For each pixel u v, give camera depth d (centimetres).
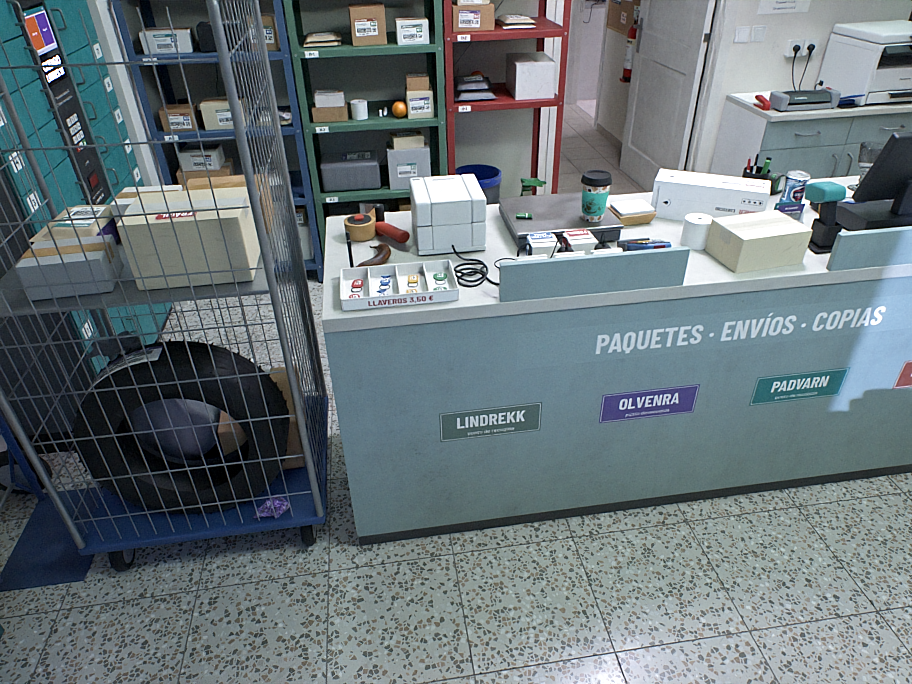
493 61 351.8
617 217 198.1
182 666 178.2
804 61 378.4
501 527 215.7
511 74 329.8
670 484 212.5
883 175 180.1
